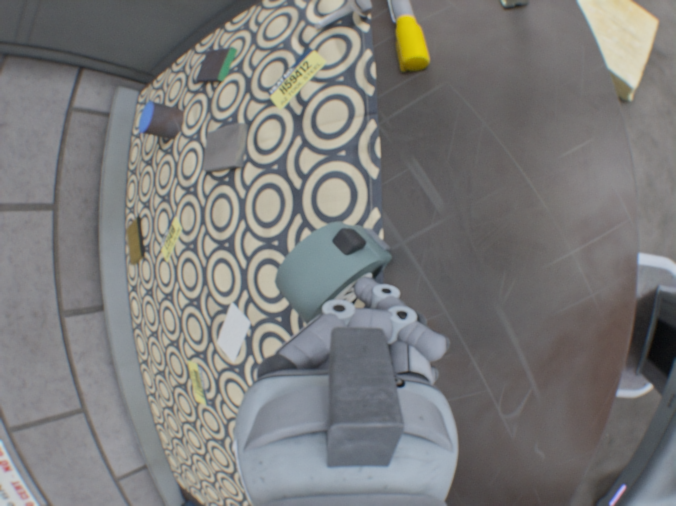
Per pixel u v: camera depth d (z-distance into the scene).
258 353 0.311
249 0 0.319
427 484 0.056
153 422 0.507
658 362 0.412
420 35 0.189
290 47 0.268
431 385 0.091
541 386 0.178
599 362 0.154
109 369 0.451
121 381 0.456
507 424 0.190
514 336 0.189
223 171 0.322
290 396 0.071
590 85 0.141
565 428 0.165
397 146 0.224
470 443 0.205
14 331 0.270
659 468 0.122
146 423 0.490
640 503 0.122
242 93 0.305
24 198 0.292
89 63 0.337
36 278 0.324
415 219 0.221
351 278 0.183
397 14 0.194
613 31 0.499
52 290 0.354
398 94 0.219
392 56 0.218
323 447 0.060
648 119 0.576
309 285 0.183
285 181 0.278
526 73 0.167
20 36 0.153
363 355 0.065
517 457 0.184
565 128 0.159
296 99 0.267
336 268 0.181
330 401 0.054
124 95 0.438
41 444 0.262
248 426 0.072
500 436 0.192
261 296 0.301
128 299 0.492
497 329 0.195
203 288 0.352
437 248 0.215
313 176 0.262
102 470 0.371
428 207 0.216
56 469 0.271
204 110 0.342
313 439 0.062
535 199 0.177
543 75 0.160
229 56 0.304
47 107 0.298
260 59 0.290
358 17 0.228
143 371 0.497
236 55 0.311
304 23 0.258
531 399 0.181
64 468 0.290
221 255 0.330
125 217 0.485
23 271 0.298
